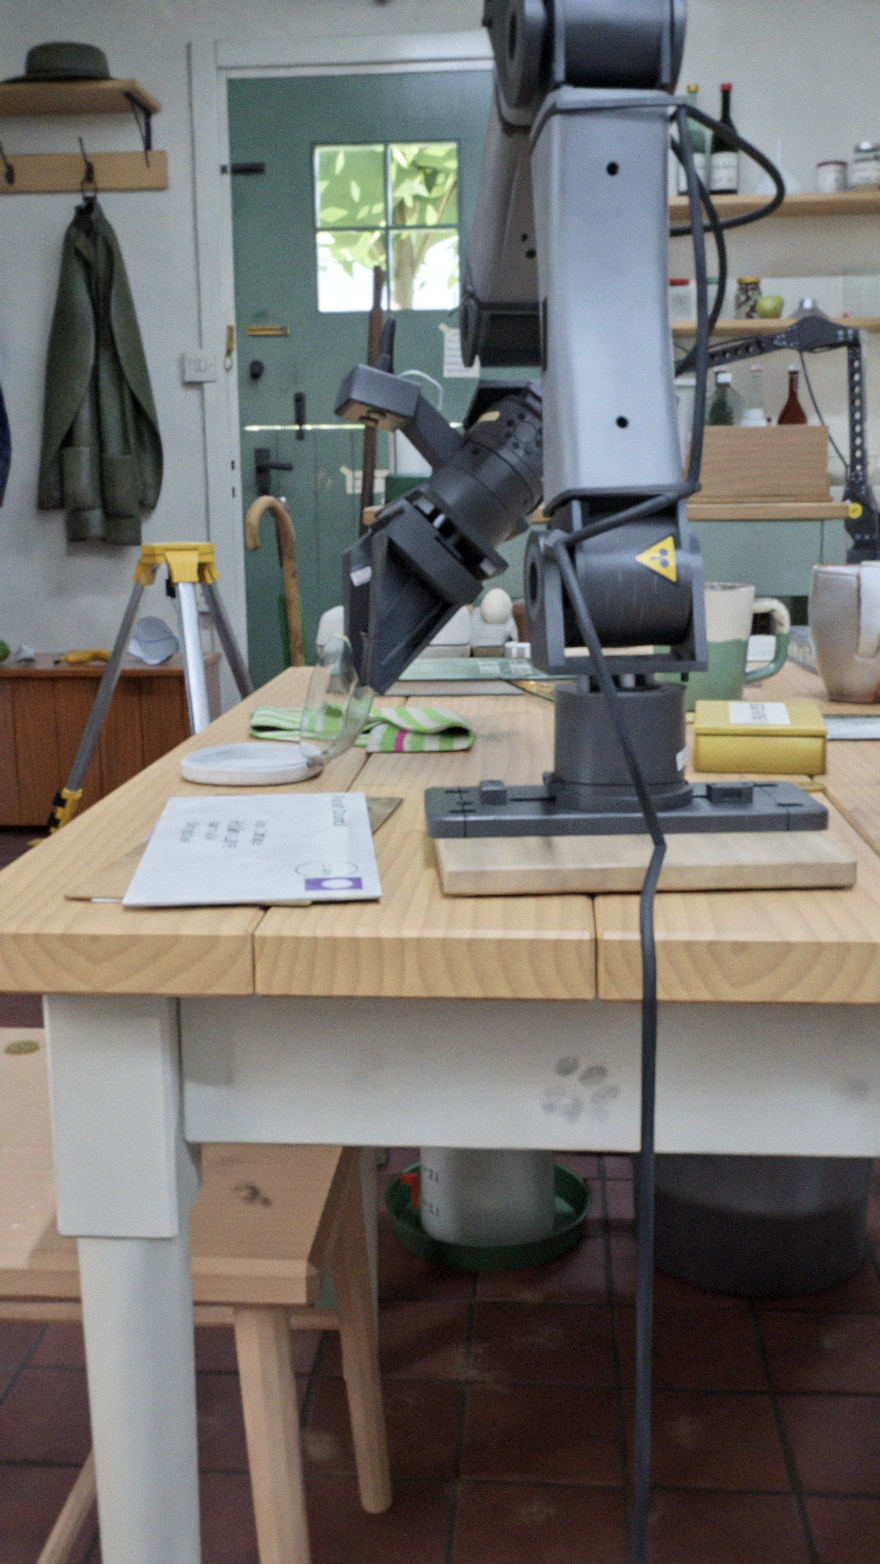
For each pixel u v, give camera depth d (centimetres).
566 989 60.5
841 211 388.4
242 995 61.8
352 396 90.4
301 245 406.7
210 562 328.8
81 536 413.4
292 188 404.0
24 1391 155.7
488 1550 131.6
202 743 105.8
